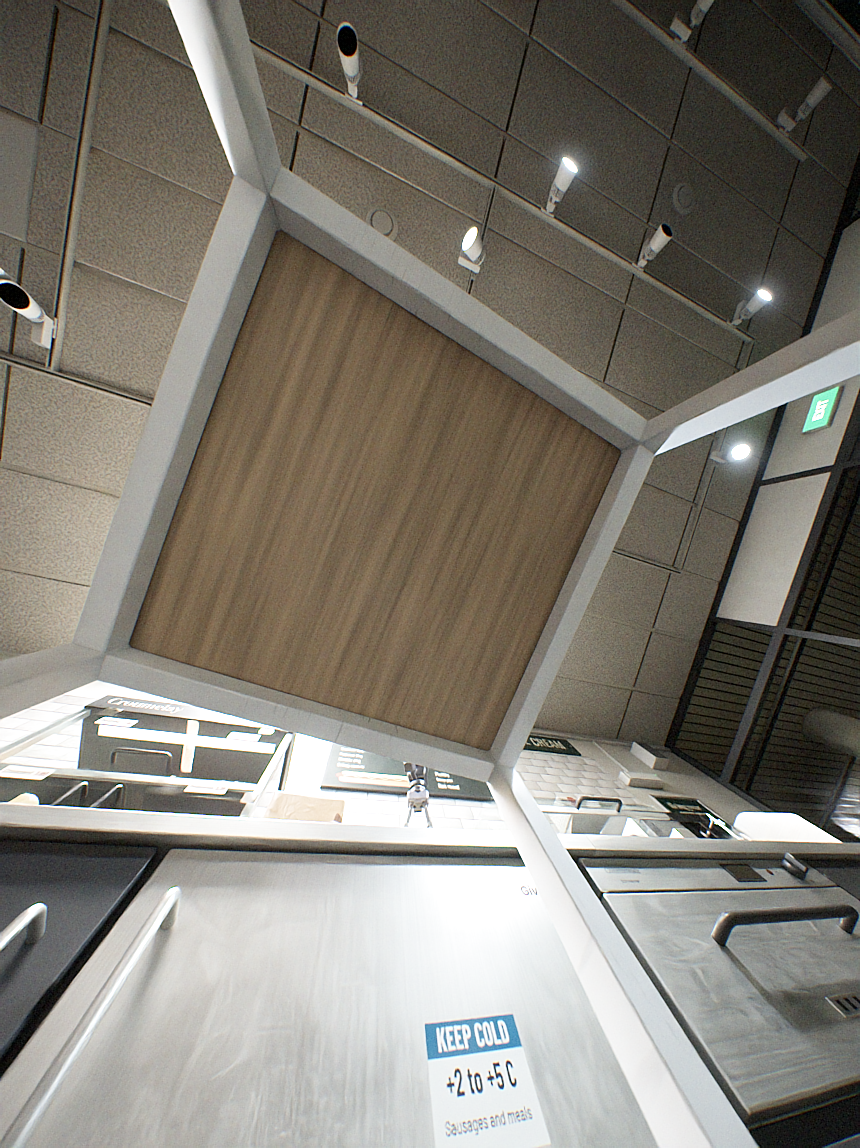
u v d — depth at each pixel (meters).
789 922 0.467
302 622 0.367
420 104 1.698
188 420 0.291
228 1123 0.197
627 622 2.533
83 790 0.559
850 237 2.291
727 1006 0.335
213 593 0.342
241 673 0.361
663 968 0.360
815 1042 0.319
